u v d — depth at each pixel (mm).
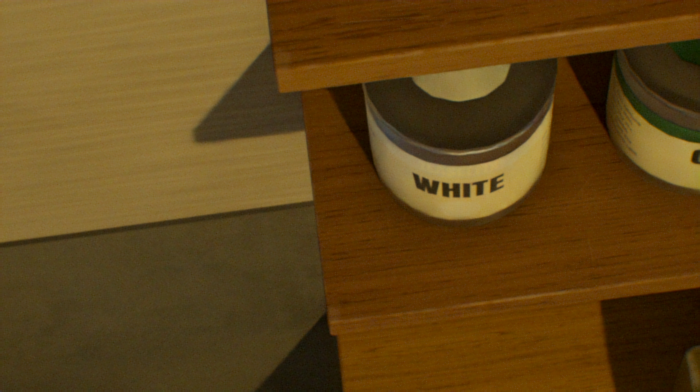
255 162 1321
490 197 1037
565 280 1056
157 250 1451
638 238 1064
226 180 1344
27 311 1538
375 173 1088
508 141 976
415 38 762
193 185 1345
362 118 1103
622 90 1019
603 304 1597
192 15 1115
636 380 1570
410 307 1054
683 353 1577
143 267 1480
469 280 1059
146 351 1668
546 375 1575
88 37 1124
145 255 1457
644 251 1061
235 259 1488
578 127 1094
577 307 1598
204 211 1391
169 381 1755
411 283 1060
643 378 1570
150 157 1292
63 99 1195
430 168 1000
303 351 1722
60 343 1620
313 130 1101
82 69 1161
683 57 987
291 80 767
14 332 1581
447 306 1054
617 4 763
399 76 776
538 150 1028
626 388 1567
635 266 1058
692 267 1056
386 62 763
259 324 1638
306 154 1319
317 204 1082
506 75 988
